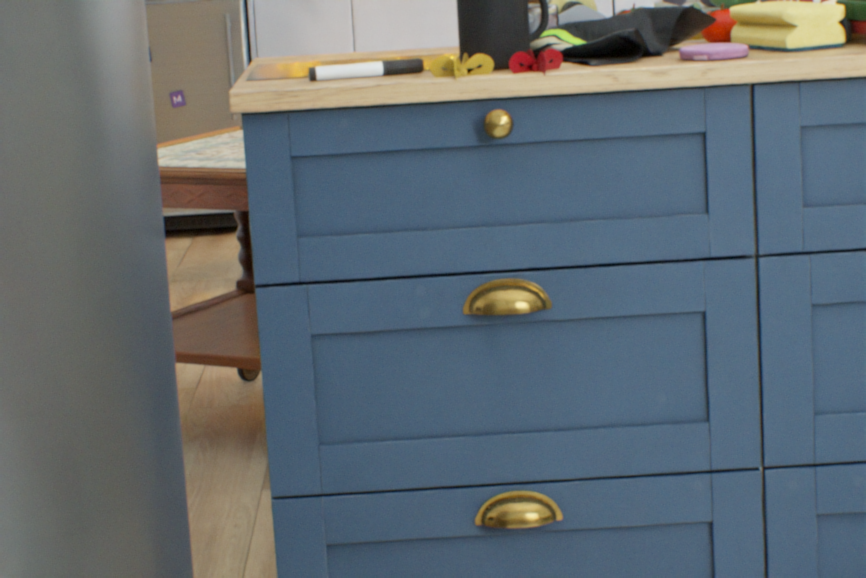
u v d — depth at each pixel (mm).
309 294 2485
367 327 2494
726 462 2536
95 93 1499
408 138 2452
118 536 1542
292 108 2426
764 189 2473
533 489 2538
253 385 4633
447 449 2526
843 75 2433
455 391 2520
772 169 2469
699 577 2572
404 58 2705
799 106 2456
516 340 2510
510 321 2497
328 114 2444
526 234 2477
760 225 2481
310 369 2503
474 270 2484
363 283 2484
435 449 2525
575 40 2585
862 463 2544
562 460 2531
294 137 2449
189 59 6454
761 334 2507
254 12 6543
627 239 2481
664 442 2530
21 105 1436
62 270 1476
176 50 6448
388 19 6555
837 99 2455
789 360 2514
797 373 2517
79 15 1477
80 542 1508
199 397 4553
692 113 2454
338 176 2467
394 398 2520
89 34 1490
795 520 2552
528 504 2523
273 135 2448
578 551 2562
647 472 2537
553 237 2479
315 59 2778
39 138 1450
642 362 2518
